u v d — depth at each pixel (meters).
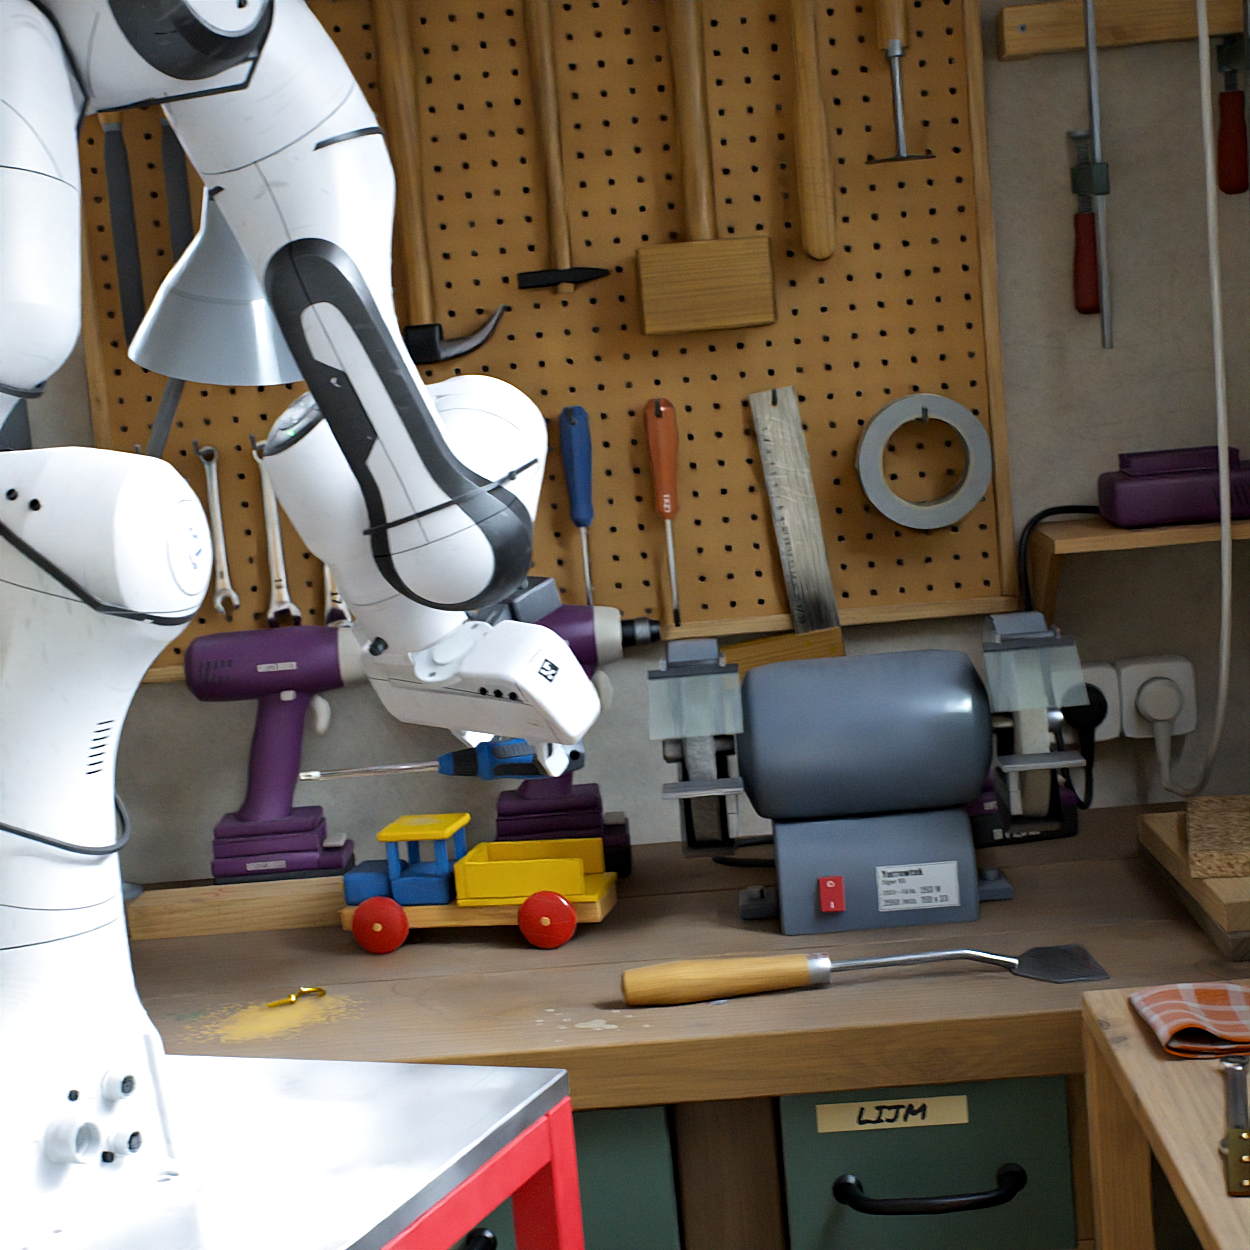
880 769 1.836
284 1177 1.279
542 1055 1.606
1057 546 1.997
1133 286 2.135
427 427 1.473
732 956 1.794
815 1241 1.639
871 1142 1.628
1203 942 1.718
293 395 2.149
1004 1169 1.624
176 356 1.776
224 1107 1.408
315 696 2.100
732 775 2.206
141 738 2.221
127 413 2.156
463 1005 1.726
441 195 2.145
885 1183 1.632
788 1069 1.601
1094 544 1.996
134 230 2.112
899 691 1.839
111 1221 1.220
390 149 2.092
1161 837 1.877
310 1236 1.189
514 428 1.571
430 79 2.132
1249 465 2.038
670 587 2.160
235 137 1.422
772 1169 1.657
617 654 2.073
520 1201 1.415
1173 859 1.831
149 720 2.218
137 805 2.230
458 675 1.679
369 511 1.508
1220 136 2.093
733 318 2.067
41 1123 1.211
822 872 1.832
